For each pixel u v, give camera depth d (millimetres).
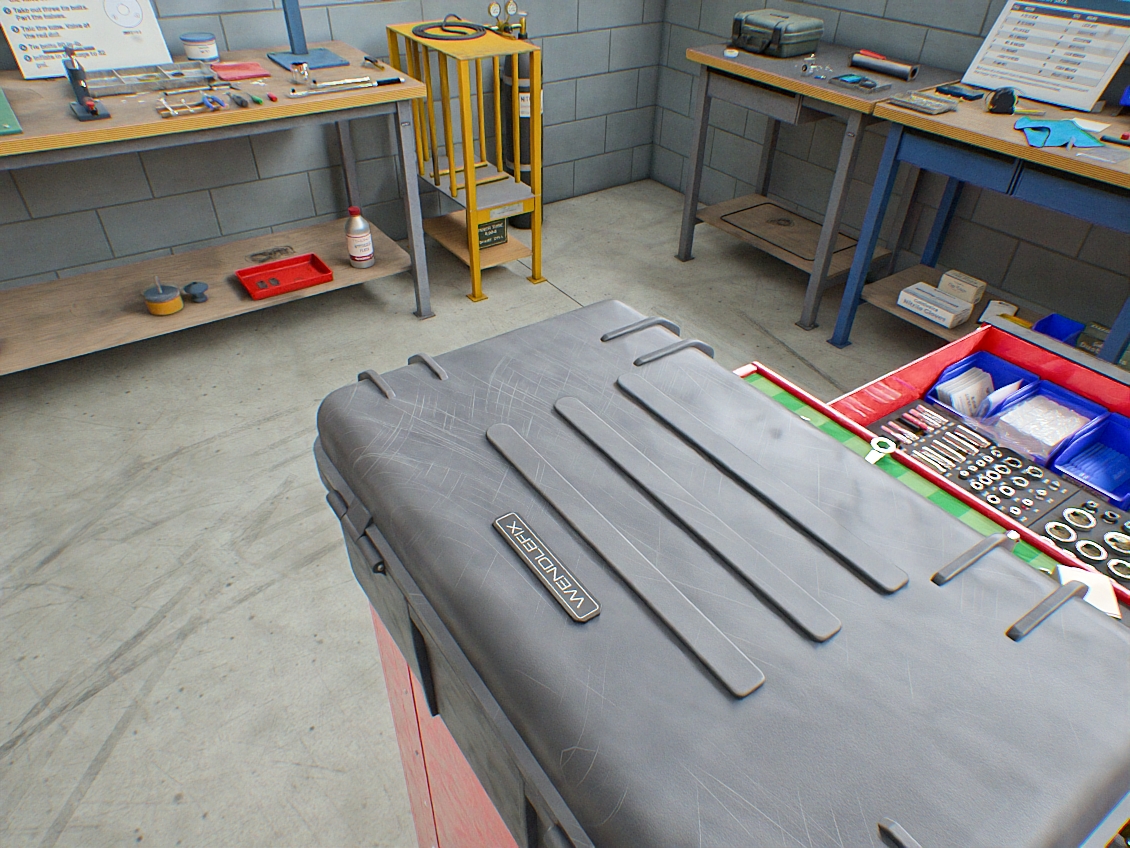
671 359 659
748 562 471
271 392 2730
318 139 3289
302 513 2255
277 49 2961
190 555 2120
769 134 3558
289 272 2977
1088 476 1122
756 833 349
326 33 3099
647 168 4442
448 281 3425
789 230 3394
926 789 367
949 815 358
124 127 2201
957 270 3136
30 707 1761
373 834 1548
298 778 1635
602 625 437
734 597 455
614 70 3971
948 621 445
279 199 3323
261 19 2947
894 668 419
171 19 2790
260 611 1974
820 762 376
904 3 2961
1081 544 999
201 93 2389
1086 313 2800
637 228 3923
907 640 434
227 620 1951
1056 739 389
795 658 422
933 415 1219
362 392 612
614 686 406
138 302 2773
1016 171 2311
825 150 3452
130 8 2622
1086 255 2737
